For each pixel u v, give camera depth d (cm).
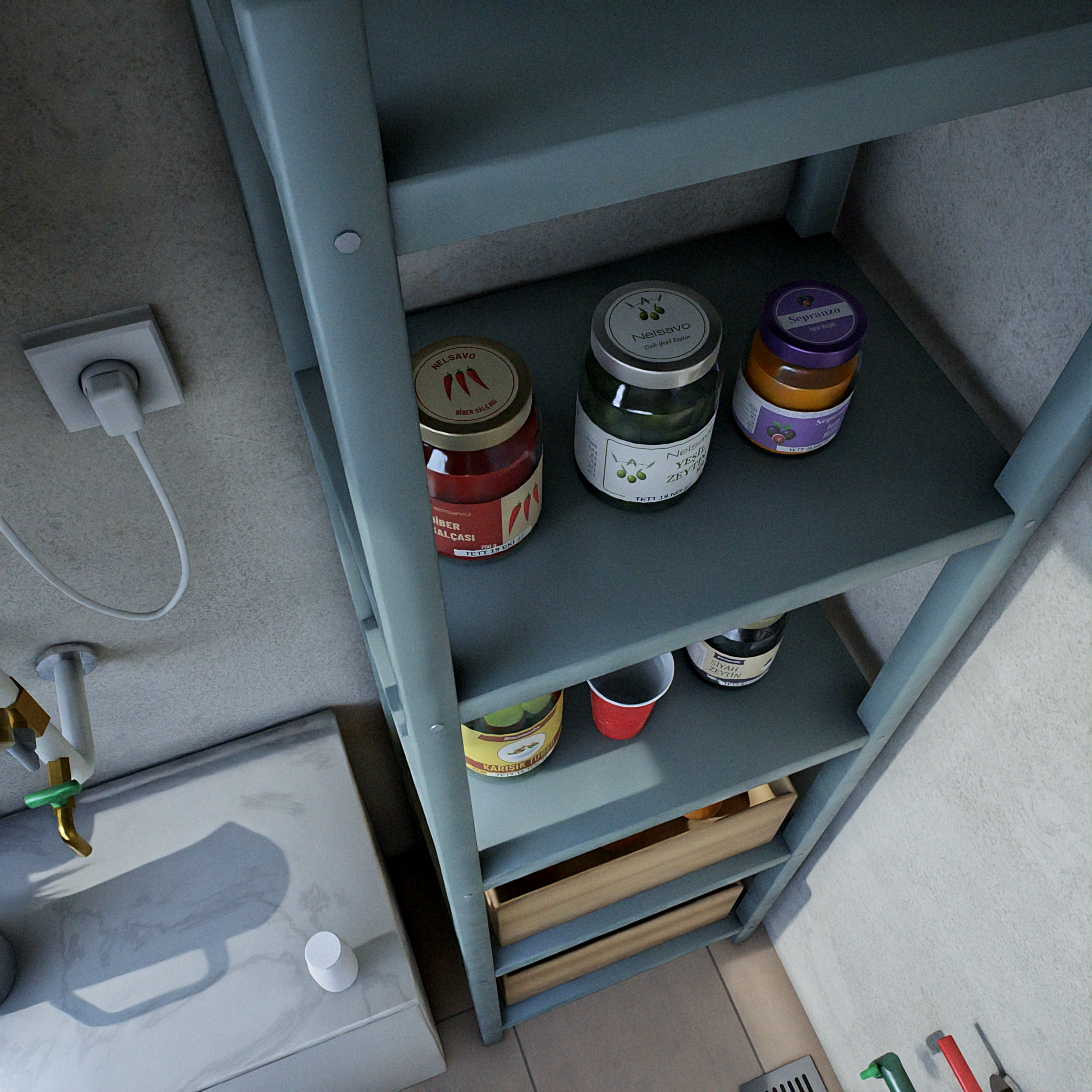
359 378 36.8
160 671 105.9
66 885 112.2
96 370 70.5
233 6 27.6
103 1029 104.4
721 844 121.6
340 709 126.5
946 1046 105.2
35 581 88.4
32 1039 103.8
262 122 30.1
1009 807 91.3
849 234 88.4
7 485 78.8
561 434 72.7
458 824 76.5
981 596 78.8
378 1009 105.7
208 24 54.3
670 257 83.0
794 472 71.0
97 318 69.7
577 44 35.5
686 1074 156.8
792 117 34.8
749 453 71.9
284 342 73.3
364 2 36.8
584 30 36.0
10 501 80.2
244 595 100.9
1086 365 59.5
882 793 114.0
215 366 77.1
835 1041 152.7
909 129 37.3
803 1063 157.4
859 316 65.3
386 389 37.7
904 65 35.0
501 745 87.9
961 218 74.6
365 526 43.9
